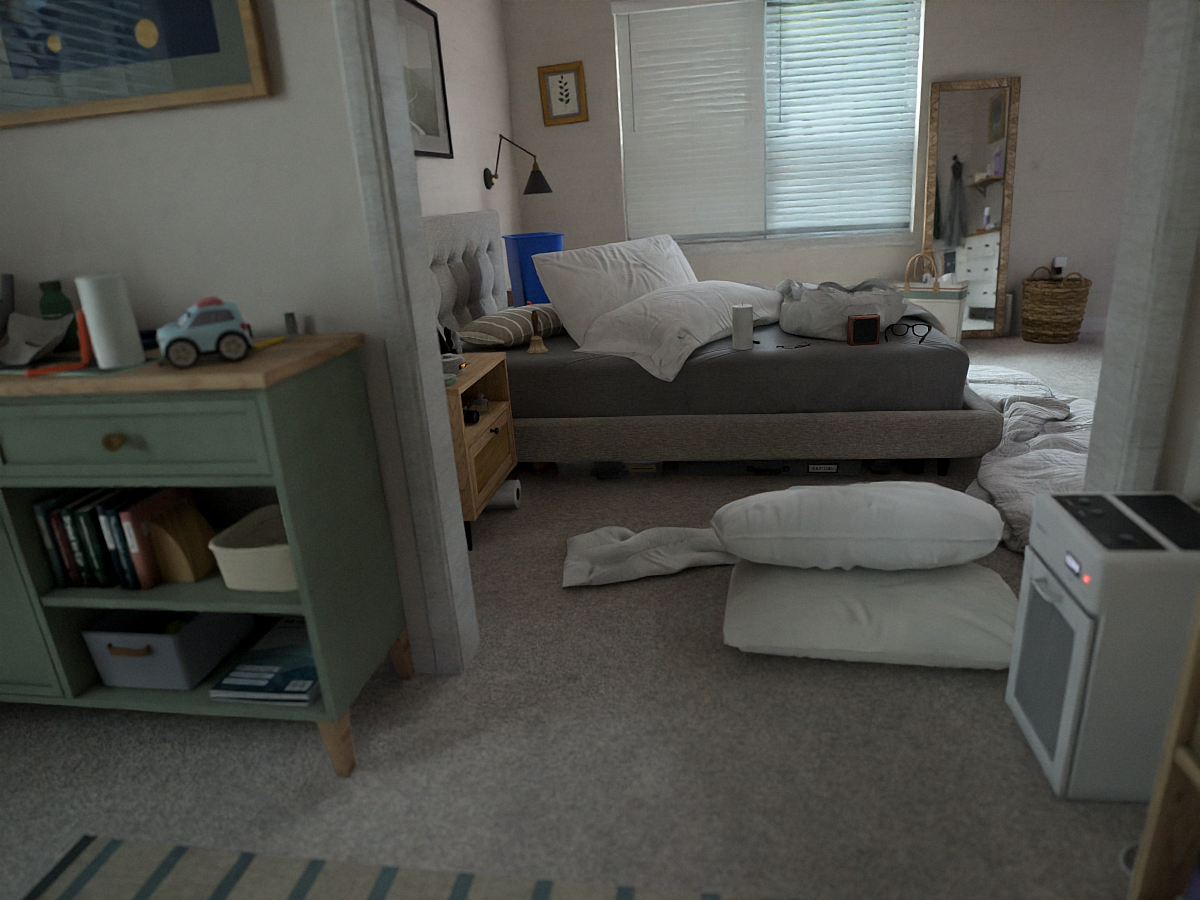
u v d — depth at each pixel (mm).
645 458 2698
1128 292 1322
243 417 1217
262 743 1544
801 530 1667
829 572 1762
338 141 1388
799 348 2654
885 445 2550
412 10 3254
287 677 1475
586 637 1843
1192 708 896
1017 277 4730
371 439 1545
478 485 2313
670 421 2642
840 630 1607
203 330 1242
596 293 2985
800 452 2603
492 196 4451
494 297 4121
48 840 1324
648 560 2108
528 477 2923
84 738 1591
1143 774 1214
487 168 4314
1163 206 1215
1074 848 1174
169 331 1227
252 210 1456
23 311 1608
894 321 2818
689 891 1154
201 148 1431
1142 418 1321
